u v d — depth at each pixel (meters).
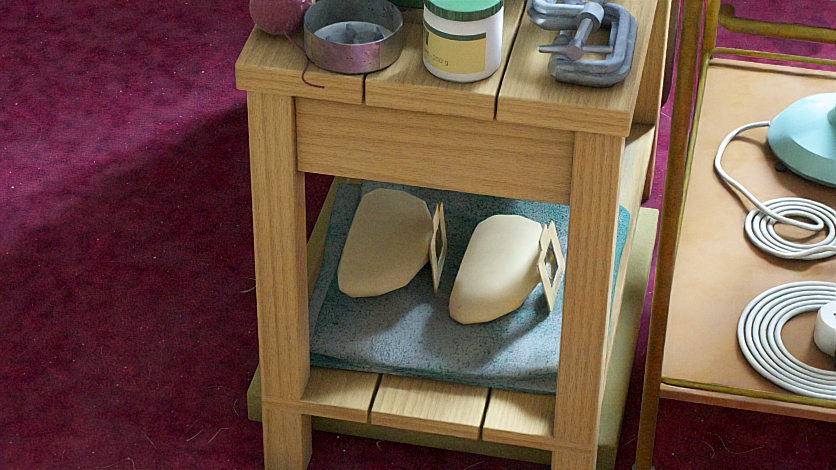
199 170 2.721
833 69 2.941
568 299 2.021
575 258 1.989
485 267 2.264
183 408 2.344
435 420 2.157
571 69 1.882
